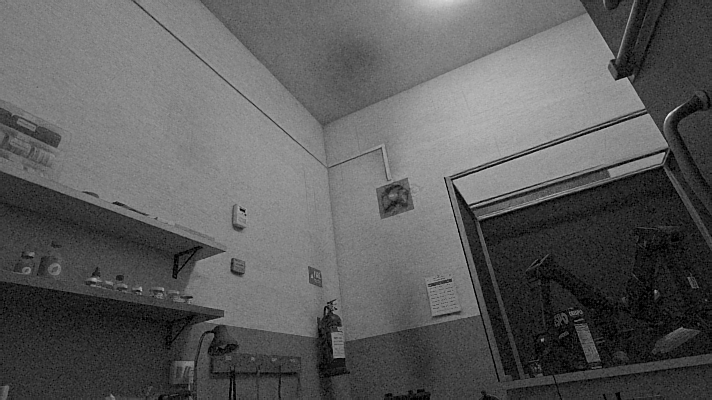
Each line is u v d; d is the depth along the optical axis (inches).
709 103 14.28
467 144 123.25
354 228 130.51
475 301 104.70
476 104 127.19
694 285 47.59
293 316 96.80
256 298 86.19
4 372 43.43
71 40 64.14
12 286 41.57
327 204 136.00
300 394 85.63
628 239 71.56
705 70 14.02
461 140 124.74
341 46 121.67
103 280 56.65
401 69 133.39
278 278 96.03
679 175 69.22
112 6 74.50
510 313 76.44
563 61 119.10
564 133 110.77
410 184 127.14
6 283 40.61
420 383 103.24
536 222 80.28
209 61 98.03
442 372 101.83
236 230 87.20
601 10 20.45
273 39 116.32
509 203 111.57
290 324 94.63
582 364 52.82
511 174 113.25
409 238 120.18
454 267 110.63
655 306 57.02
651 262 53.99
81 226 56.18
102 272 56.88
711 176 15.42
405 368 106.38
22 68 55.54
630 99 106.14
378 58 127.81
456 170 121.61
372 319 115.81
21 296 44.69
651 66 17.35
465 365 100.01
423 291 112.06
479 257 74.16
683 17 14.36
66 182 56.19
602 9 20.31
